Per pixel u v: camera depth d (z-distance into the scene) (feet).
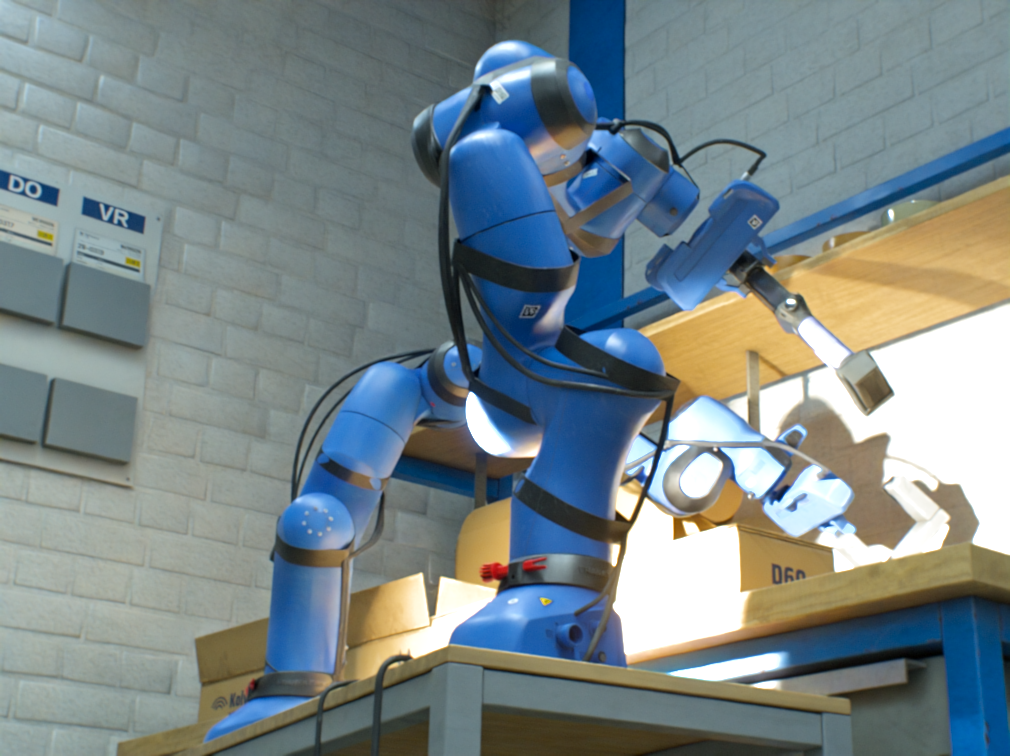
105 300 10.681
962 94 9.558
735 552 6.497
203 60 11.815
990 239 7.994
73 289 10.564
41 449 10.228
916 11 10.009
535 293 5.925
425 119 6.343
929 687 5.603
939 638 5.518
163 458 10.762
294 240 11.882
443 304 12.568
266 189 11.840
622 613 6.977
